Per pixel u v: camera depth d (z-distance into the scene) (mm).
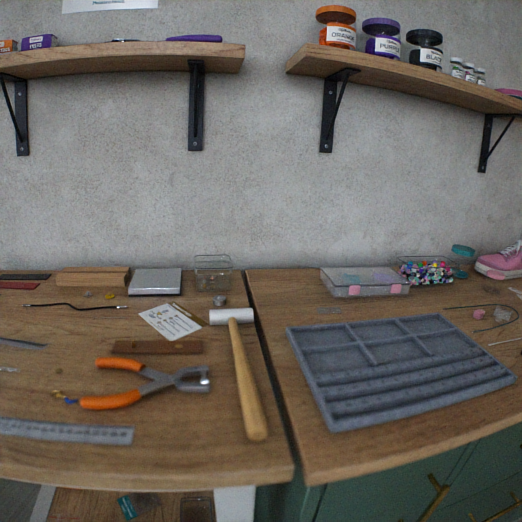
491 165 782
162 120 612
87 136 592
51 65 451
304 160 692
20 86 520
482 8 623
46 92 542
